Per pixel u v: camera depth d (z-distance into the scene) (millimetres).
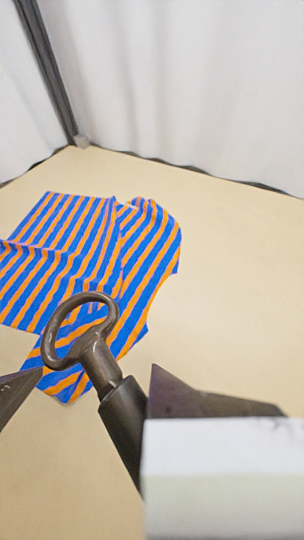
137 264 378
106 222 440
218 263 378
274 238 413
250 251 393
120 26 402
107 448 227
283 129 420
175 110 477
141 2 364
